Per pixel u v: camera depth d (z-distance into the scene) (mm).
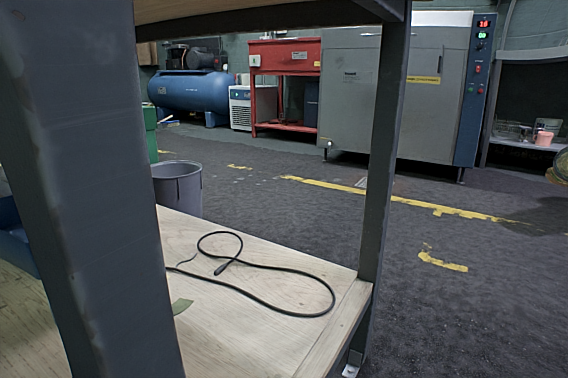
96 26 91
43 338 462
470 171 2152
